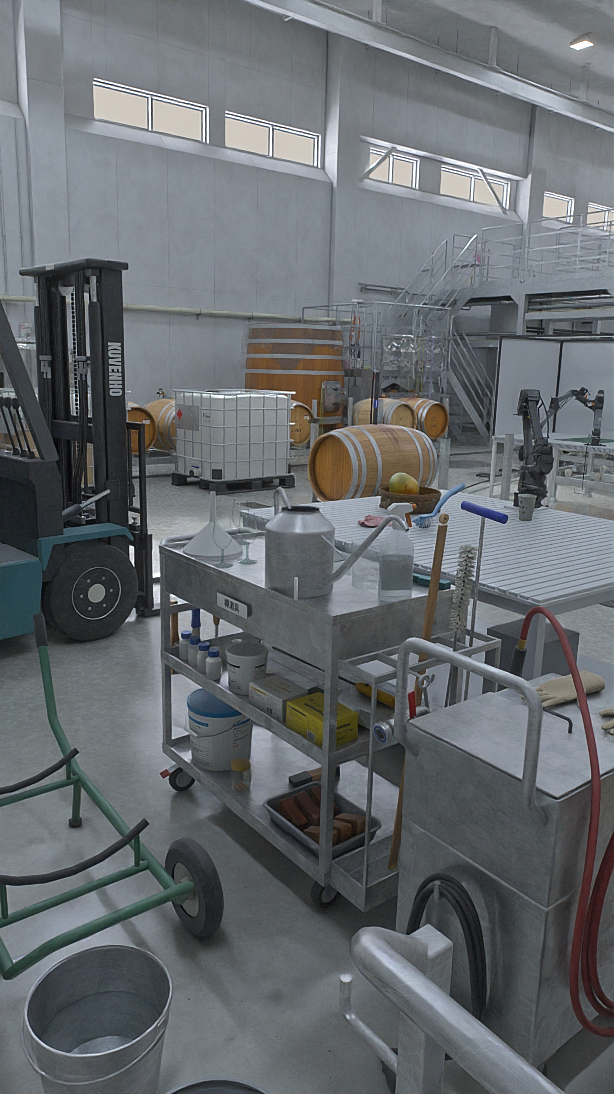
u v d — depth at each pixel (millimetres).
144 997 1688
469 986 1662
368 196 16135
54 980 1637
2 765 2963
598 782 1474
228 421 9126
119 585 4340
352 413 12750
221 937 2101
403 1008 544
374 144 16319
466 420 19272
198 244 14024
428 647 1554
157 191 13374
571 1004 1612
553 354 8524
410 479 3612
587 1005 1659
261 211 14677
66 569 4096
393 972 559
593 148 20706
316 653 2022
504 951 1571
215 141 14144
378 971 565
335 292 15921
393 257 16855
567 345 8520
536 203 19130
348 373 14197
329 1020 1841
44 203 12166
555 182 20034
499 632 2996
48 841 2502
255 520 3405
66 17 12227
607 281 13961
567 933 1541
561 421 8690
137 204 13205
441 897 1587
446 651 1522
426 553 2772
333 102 15229
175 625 2795
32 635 4368
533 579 2475
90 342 4184
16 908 2192
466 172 18142
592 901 1519
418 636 2186
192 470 9467
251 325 13393
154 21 13069
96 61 12626
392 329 16211
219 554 2537
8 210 11992
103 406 4283
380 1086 1675
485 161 17988
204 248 14111
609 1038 1809
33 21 11581
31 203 12091
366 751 2107
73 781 2470
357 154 15604
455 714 1756
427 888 1626
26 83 11691
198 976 1965
